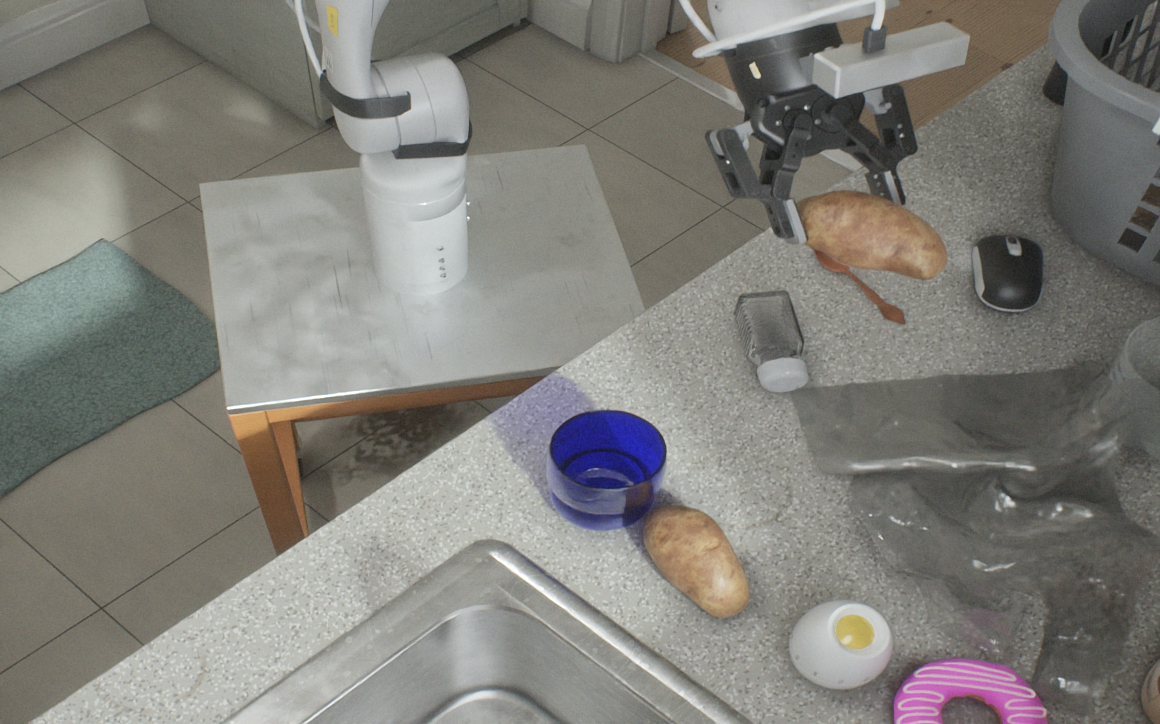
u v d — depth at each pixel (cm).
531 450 122.0
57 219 252.1
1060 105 152.9
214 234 156.3
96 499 216.0
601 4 273.2
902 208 101.5
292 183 161.7
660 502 119.2
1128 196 128.5
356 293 151.6
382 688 111.6
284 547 171.9
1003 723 105.5
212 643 109.6
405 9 259.9
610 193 261.3
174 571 208.7
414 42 268.7
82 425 223.8
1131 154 123.8
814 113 101.3
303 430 225.4
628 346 129.6
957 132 149.5
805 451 123.0
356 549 115.3
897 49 89.2
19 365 230.7
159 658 108.6
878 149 103.0
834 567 115.8
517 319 150.2
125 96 273.0
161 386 229.1
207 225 157.1
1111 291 136.1
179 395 228.8
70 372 230.2
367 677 108.3
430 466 120.6
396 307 150.6
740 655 110.6
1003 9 300.0
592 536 116.8
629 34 279.2
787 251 137.8
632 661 109.7
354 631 110.3
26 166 260.1
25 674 197.7
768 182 102.6
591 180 163.7
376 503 118.1
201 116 270.2
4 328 235.4
